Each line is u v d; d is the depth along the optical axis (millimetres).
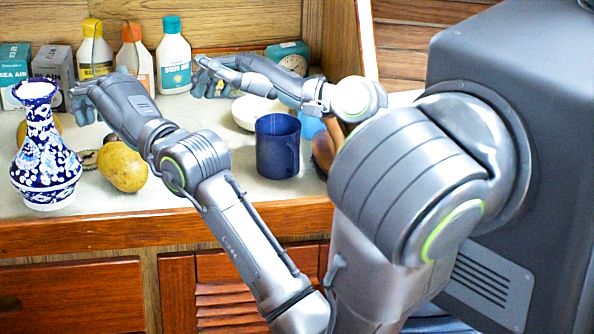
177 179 1198
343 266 827
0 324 1545
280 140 1549
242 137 1711
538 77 764
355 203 764
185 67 1823
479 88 801
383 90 1423
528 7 874
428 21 2011
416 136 755
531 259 837
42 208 1511
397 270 790
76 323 1567
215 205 1188
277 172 1586
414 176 734
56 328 1567
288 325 1146
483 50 800
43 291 1520
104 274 1519
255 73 1432
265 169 1590
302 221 1501
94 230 1453
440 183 728
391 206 740
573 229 792
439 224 737
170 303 1572
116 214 1452
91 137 1707
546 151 780
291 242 1556
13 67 1736
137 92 1308
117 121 1267
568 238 798
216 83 1526
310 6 1880
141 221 1456
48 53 1754
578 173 765
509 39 817
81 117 1337
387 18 2027
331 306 932
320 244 1553
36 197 1487
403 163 741
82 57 1780
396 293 822
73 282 1519
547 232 812
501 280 872
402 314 857
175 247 1531
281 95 1428
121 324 1582
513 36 822
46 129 1461
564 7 875
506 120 789
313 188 1577
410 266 777
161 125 1250
